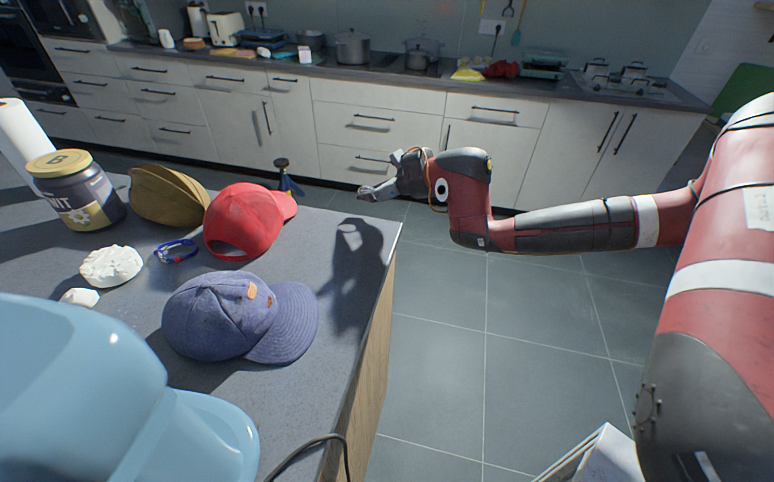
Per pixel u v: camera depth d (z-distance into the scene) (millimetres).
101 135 2845
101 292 663
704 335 254
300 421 495
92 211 762
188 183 802
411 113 2105
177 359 562
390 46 2407
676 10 1937
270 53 2143
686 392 240
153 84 2400
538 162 2122
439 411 1404
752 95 1952
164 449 278
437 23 2249
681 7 1924
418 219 2420
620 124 1872
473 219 627
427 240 2245
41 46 2413
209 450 347
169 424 281
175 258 724
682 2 1909
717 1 1880
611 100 1789
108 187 784
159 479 276
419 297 1868
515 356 1612
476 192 624
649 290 1972
